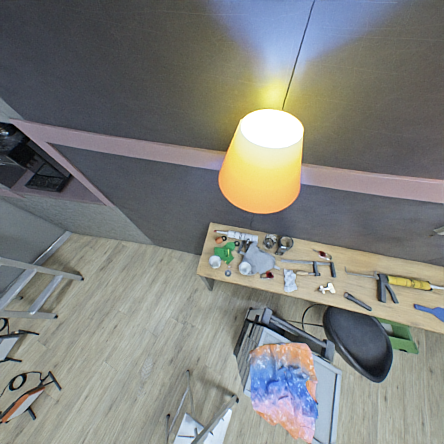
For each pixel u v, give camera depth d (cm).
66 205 170.4
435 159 61.1
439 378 178.7
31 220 207.8
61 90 69.0
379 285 113.9
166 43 49.0
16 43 59.2
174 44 48.8
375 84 47.2
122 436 164.0
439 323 107.1
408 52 41.9
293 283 115.4
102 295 216.1
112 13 47.0
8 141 125.5
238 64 49.2
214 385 176.4
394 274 119.3
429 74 44.3
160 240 216.3
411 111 50.9
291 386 85.2
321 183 77.5
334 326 136.8
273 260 123.3
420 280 115.0
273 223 120.5
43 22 52.5
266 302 208.9
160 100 62.8
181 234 180.4
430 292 114.4
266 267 121.2
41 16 51.5
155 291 216.9
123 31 49.3
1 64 66.5
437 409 169.4
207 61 50.2
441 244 101.0
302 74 48.2
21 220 200.2
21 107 81.3
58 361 189.0
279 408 83.1
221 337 194.0
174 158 84.1
